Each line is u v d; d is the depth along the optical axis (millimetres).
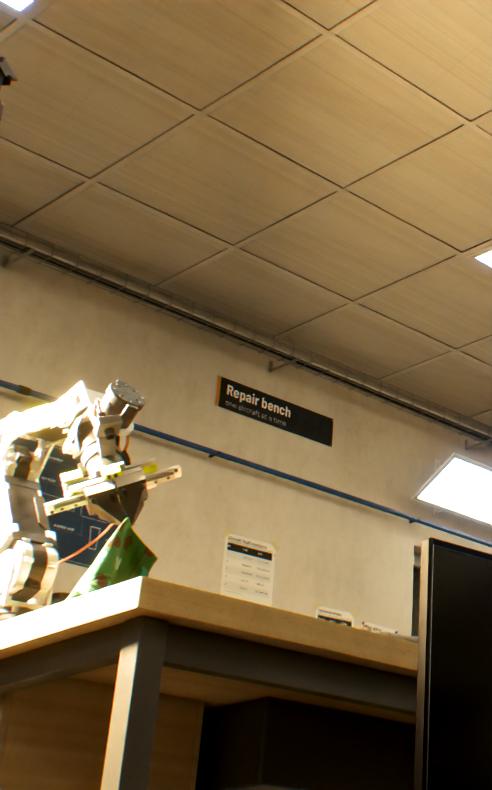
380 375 6156
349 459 5950
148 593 1732
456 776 1129
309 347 5893
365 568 5834
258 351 5606
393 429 6214
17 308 4941
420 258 5182
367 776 2306
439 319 5645
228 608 1816
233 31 3987
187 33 3998
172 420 5300
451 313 5595
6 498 2310
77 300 5139
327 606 5614
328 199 4800
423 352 5935
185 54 4085
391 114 4345
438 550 1193
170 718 2173
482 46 4036
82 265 5202
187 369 5427
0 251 4959
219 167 4628
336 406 5984
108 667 2010
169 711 2175
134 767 1680
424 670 1139
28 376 4892
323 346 5884
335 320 5658
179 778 2156
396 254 5155
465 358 5988
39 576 2222
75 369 5044
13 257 4991
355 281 5350
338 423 5963
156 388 5288
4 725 1974
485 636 1200
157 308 5292
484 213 4885
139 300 5213
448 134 4437
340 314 5608
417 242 5072
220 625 1800
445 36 3996
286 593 5473
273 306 5547
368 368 6087
